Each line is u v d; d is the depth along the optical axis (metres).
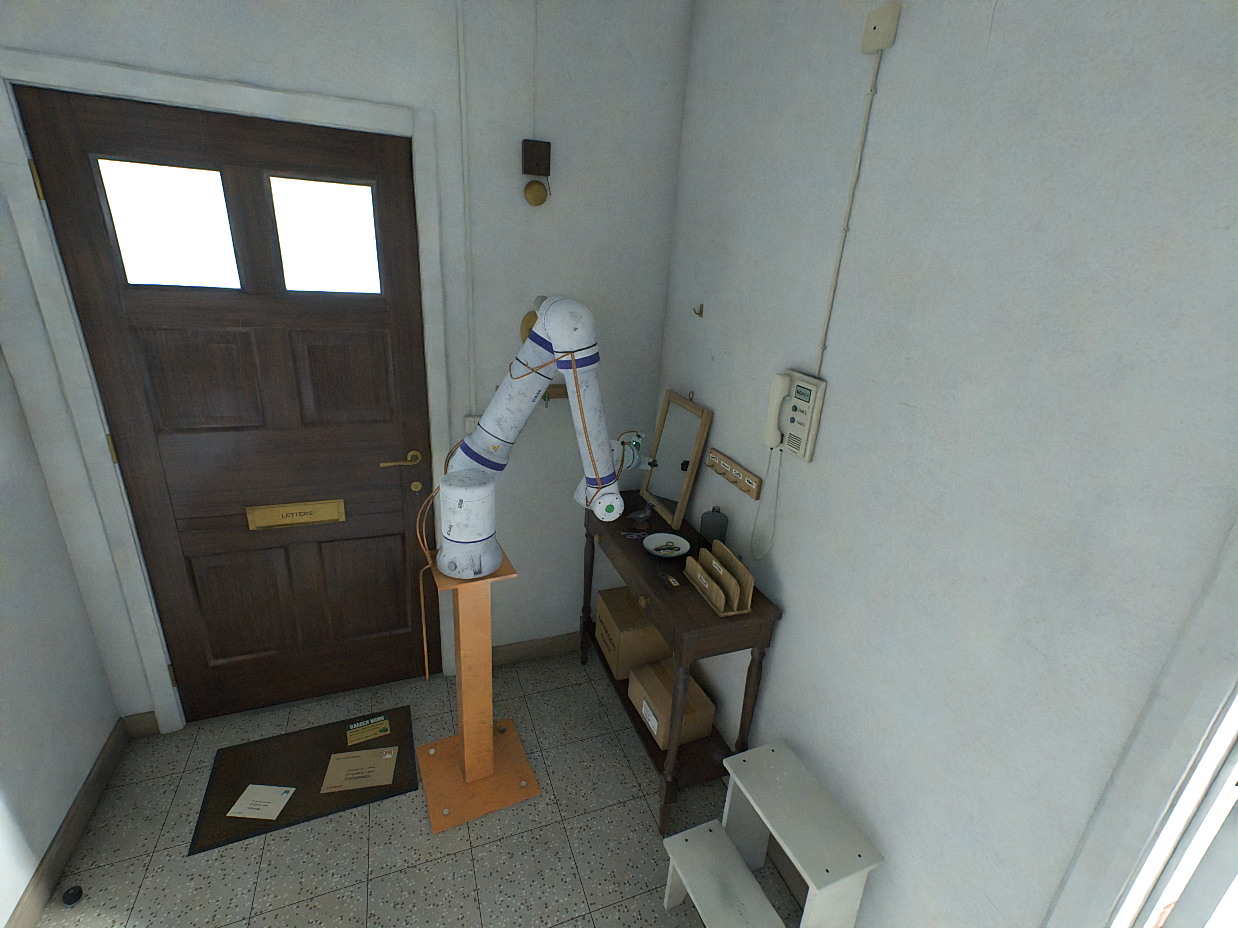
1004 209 1.052
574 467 2.438
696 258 2.075
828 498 1.529
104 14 1.509
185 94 1.600
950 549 1.203
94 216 1.636
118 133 1.595
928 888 1.329
